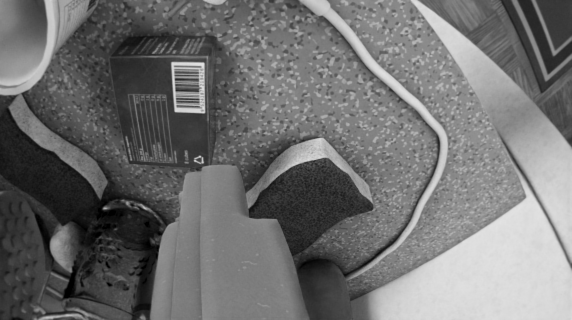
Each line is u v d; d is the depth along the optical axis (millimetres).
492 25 1019
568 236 219
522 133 312
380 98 212
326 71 199
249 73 199
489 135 233
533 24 982
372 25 178
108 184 257
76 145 229
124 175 251
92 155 236
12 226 58
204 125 186
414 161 250
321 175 219
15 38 134
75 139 225
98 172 239
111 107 209
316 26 179
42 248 71
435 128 220
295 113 219
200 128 188
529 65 1118
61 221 249
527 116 314
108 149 233
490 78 383
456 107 216
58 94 197
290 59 193
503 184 272
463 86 204
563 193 242
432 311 316
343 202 238
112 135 224
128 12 166
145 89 169
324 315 278
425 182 266
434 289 330
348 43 186
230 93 207
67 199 231
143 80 165
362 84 205
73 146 224
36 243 68
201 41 173
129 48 162
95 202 232
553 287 220
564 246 221
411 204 284
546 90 1196
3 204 54
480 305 276
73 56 180
